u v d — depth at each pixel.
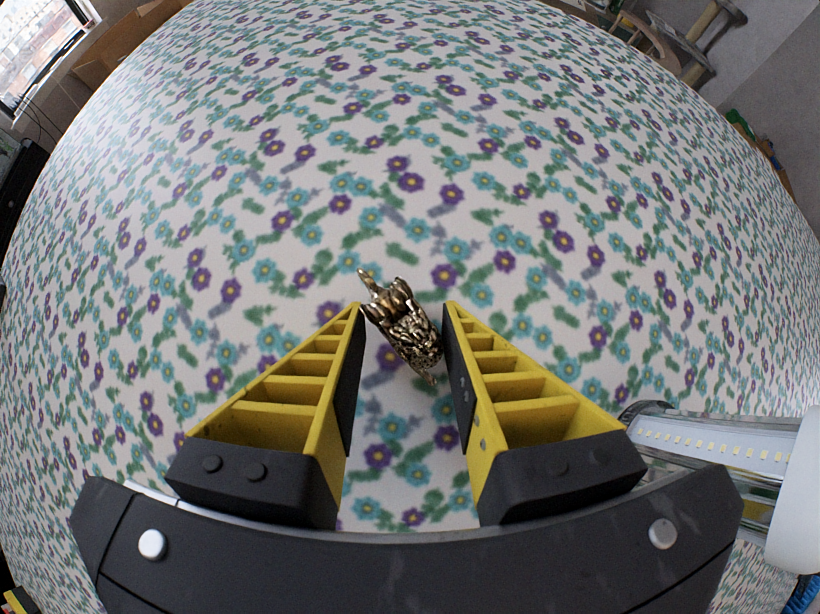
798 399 0.138
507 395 0.076
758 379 0.141
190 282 0.139
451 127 0.165
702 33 0.684
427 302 0.142
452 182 0.156
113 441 0.116
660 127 0.186
